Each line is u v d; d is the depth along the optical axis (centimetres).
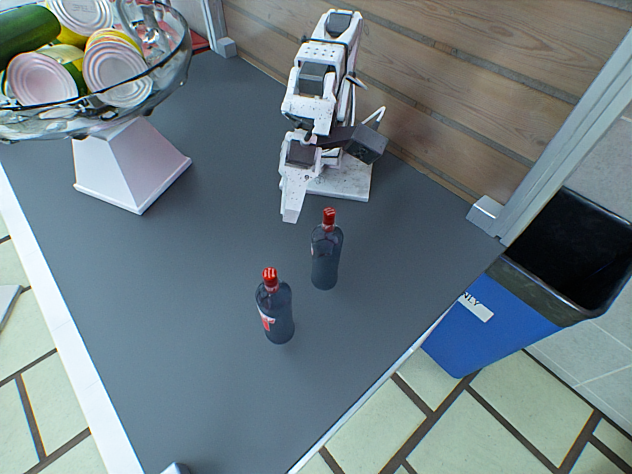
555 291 60.4
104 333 45.2
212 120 74.5
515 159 49.0
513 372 112.5
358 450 99.2
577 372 104.7
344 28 44.2
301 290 49.1
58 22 41.7
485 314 79.0
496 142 49.9
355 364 42.7
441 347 105.1
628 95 33.1
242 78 85.5
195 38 170.9
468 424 103.3
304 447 37.3
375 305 47.6
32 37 39.9
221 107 77.6
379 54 57.4
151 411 39.5
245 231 55.7
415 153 62.9
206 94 80.9
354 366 42.6
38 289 49.5
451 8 44.9
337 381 41.5
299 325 45.8
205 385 41.2
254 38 83.0
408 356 93.9
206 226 56.3
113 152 52.0
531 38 39.9
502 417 104.5
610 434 101.6
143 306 47.5
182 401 40.1
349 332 45.2
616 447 99.6
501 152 50.1
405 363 114.3
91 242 54.3
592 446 99.8
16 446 99.9
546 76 40.8
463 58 47.1
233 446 37.4
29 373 112.4
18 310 126.1
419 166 63.9
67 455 98.5
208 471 36.0
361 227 56.2
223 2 85.0
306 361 42.9
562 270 85.8
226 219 57.2
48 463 97.4
